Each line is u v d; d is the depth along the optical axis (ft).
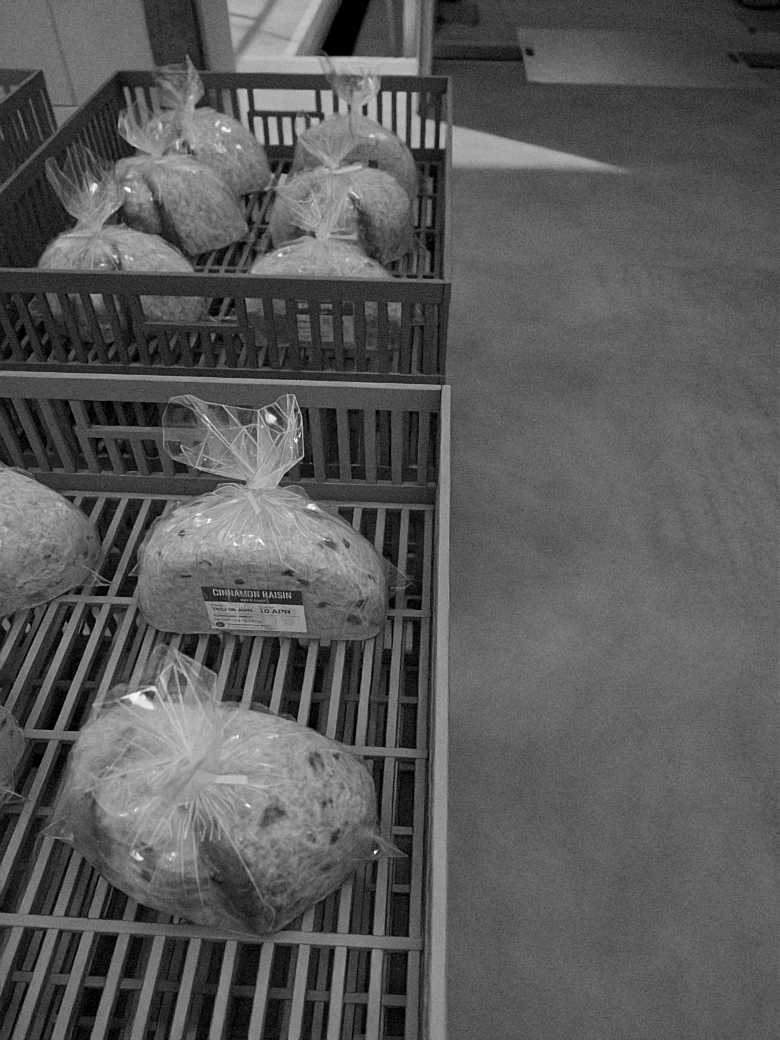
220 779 1.398
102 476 2.433
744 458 4.749
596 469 4.670
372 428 2.249
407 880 2.532
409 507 2.432
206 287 2.598
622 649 3.766
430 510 2.428
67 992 1.500
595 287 6.174
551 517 4.387
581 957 2.822
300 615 2.001
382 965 1.540
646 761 3.360
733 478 4.622
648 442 4.848
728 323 5.818
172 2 4.464
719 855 3.079
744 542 4.261
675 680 3.645
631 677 3.656
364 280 2.555
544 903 2.952
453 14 11.967
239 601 1.973
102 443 3.327
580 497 4.501
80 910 2.028
